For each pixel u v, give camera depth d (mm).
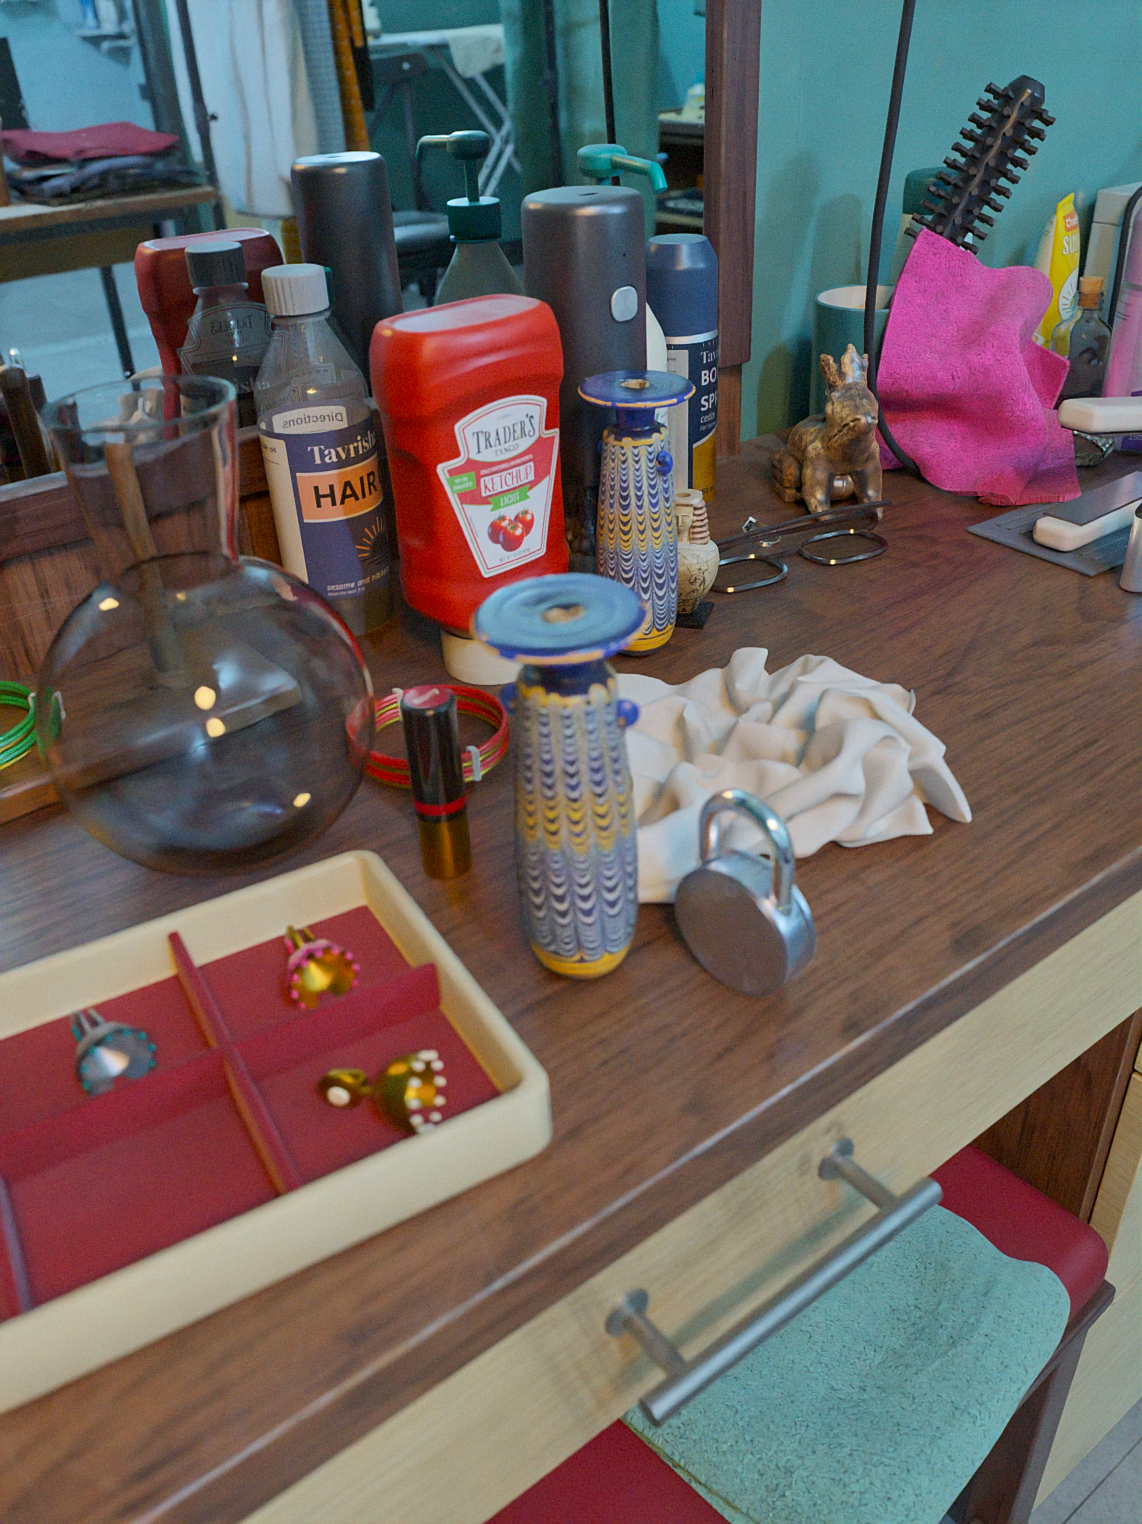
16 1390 289
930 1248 629
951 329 762
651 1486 562
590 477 593
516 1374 369
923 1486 523
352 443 583
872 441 718
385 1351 302
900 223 829
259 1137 336
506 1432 380
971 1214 677
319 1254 321
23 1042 389
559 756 356
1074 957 501
